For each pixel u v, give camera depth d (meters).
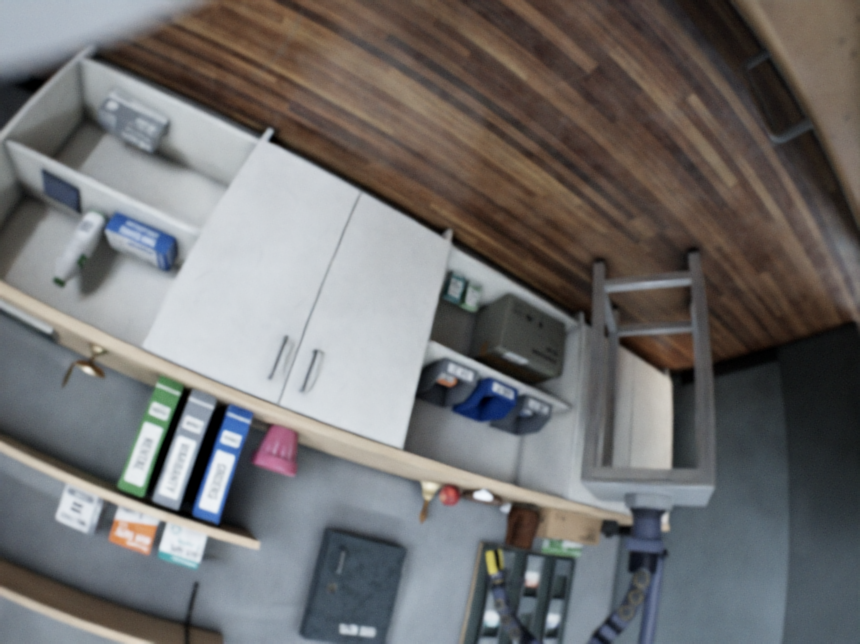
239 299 1.139
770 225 1.216
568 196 1.376
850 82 0.095
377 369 1.309
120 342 0.930
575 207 1.413
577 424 1.711
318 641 1.189
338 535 1.341
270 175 1.292
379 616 1.320
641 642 1.118
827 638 1.053
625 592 1.973
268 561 1.271
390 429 1.275
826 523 1.287
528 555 1.770
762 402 1.780
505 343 1.713
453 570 1.608
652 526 1.197
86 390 1.114
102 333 0.910
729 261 1.426
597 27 0.855
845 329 1.506
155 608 1.034
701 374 1.211
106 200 1.065
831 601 1.118
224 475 1.032
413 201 1.567
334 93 1.192
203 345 1.053
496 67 1.023
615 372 1.717
